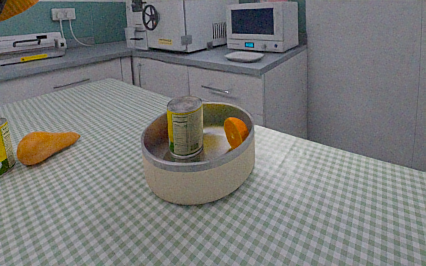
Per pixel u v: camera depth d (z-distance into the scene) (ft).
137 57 4.417
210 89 3.049
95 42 5.616
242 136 1.321
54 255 0.765
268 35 3.547
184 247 0.821
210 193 1.016
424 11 3.191
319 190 1.084
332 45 4.069
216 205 1.026
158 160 1.018
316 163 1.292
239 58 2.998
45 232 0.860
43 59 3.723
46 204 1.011
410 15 3.305
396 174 1.141
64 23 5.008
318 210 0.966
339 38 3.983
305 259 0.755
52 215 0.950
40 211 0.967
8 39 3.842
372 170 1.192
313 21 4.240
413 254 0.723
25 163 1.245
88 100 2.432
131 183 1.178
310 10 4.254
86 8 5.418
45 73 3.241
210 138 1.569
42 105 2.291
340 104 4.076
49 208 0.989
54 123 1.882
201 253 0.796
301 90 4.084
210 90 3.245
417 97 3.337
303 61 4.156
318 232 0.859
